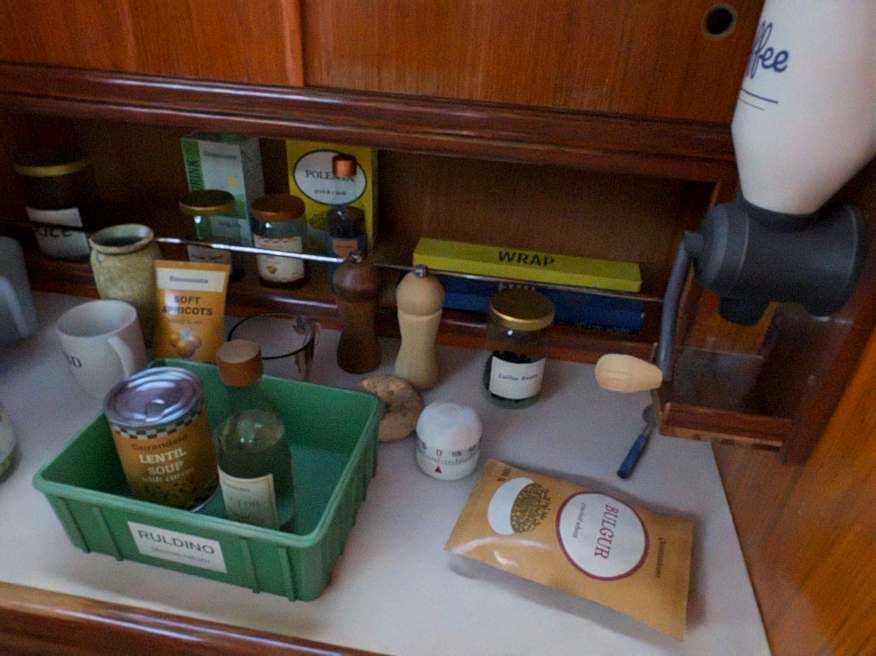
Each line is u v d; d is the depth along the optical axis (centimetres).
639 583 48.1
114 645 44.2
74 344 63.8
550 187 96.5
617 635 48.2
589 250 101.0
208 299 70.8
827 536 42.1
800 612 44.3
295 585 47.6
